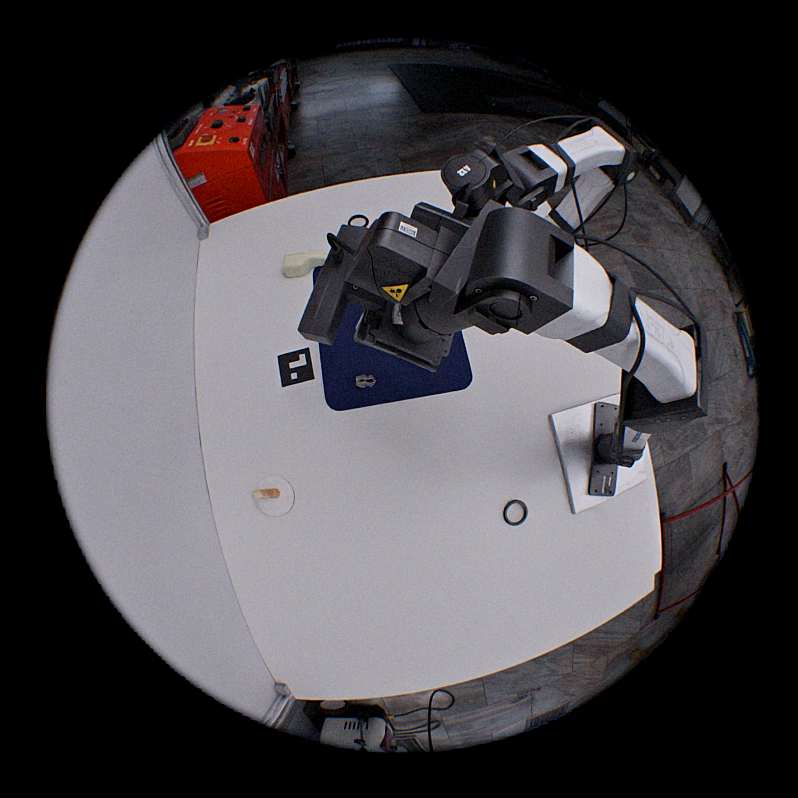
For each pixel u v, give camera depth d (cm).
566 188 194.8
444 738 108.8
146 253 50.2
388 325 36.3
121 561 28.8
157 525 42.3
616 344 24.3
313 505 64.6
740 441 154.8
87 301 31.0
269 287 75.4
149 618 27.8
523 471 67.1
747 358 167.9
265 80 101.1
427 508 65.1
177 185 59.0
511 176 36.0
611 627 128.9
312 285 75.6
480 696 120.6
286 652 56.2
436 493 65.8
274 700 46.5
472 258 23.4
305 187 186.7
